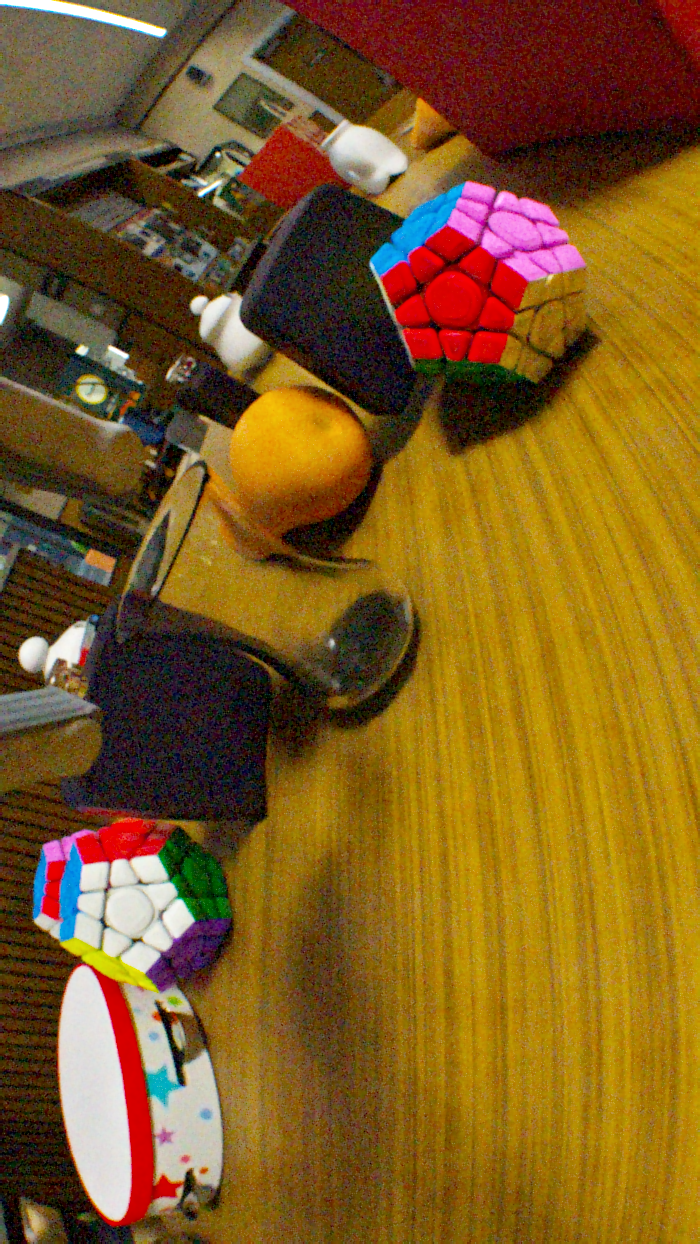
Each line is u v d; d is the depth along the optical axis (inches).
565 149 8.02
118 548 200.80
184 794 7.13
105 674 7.22
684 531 4.16
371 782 6.45
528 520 5.86
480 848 4.82
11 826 63.89
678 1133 2.07
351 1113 4.39
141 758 7.00
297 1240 3.67
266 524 9.80
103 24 54.39
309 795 7.37
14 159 71.93
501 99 7.69
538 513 5.77
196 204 99.72
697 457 4.21
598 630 4.65
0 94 51.51
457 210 4.58
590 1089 2.83
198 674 8.34
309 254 6.50
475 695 5.63
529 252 4.79
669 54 3.25
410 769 6.00
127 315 79.89
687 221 4.78
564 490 5.55
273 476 7.88
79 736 3.03
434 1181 3.21
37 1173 43.09
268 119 126.52
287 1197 4.24
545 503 5.73
